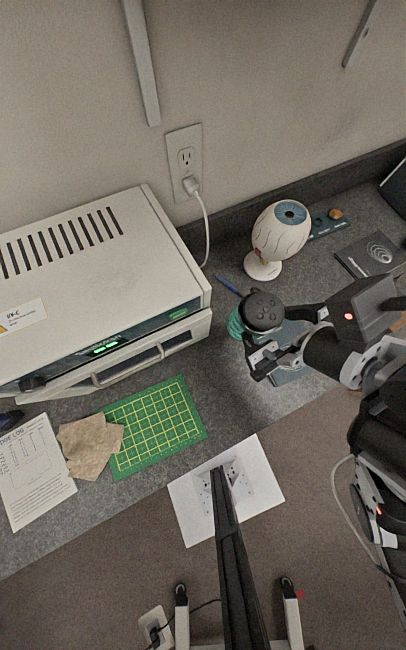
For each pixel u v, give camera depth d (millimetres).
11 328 224
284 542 1052
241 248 554
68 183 279
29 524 375
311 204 598
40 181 262
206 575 1012
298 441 1189
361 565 1028
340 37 272
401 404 136
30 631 949
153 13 188
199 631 954
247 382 451
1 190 252
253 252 537
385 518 167
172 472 401
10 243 256
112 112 235
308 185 508
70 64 192
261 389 447
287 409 436
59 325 226
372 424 171
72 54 188
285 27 238
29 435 413
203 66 236
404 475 150
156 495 1107
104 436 394
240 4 207
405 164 532
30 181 258
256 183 441
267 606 981
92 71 202
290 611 875
